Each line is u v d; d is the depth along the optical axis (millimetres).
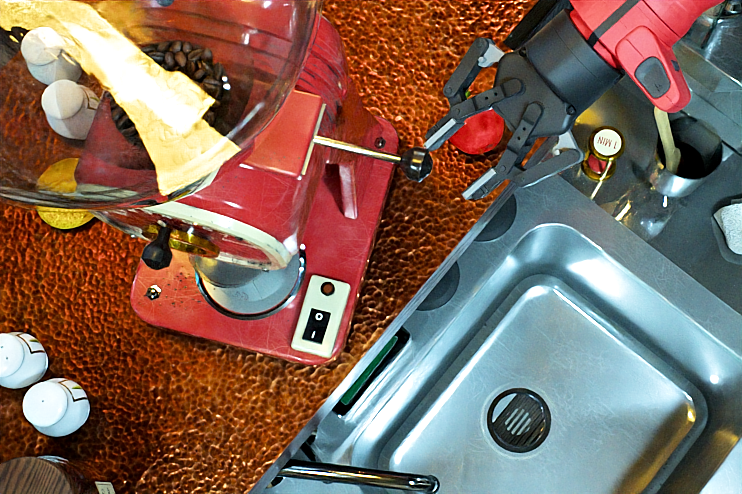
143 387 1148
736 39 1256
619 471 1581
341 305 1112
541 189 1419
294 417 1139
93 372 1153
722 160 1445
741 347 1363
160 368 1153
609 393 1610
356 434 1341
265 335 1121
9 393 1148
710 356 1438
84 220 1179
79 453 1131
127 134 767
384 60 1240
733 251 1394
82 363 1155
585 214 1409
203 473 1125
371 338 1159
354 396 1331
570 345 1629
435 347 1390
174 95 780
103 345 1160
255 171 832
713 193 1433
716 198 1431
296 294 1131
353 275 1136
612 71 922
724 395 1502
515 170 969
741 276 1404
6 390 1149
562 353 1626
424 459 1588
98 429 1138
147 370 1153
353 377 1189
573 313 1640
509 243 1401
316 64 870
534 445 1591
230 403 1143
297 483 1327
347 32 1249
